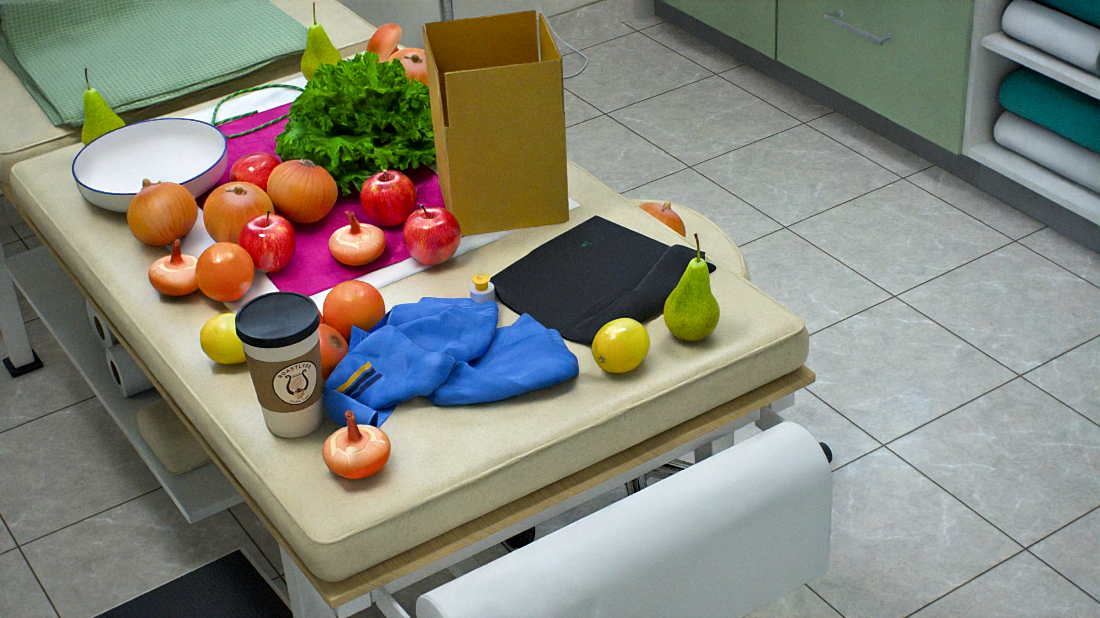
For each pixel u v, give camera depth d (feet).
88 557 9.102
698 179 12.148
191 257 7.054
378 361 6.380
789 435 6.393
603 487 6.443
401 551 5.918
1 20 9.311
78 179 7.715
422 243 6.974
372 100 7.582
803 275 11.015
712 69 13.631
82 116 8.373
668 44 14.073
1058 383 9.885
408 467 6.008
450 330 6.523
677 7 13.825
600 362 6.334
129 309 7.012
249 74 8.860
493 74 6.878
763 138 12.607
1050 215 11.280
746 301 6.762
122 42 9.066
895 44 11.679
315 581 5.891
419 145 7.722
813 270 11.058
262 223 7.077
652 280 6.803
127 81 8.642
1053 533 8.810
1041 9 10.773
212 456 6.549
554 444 6.117
